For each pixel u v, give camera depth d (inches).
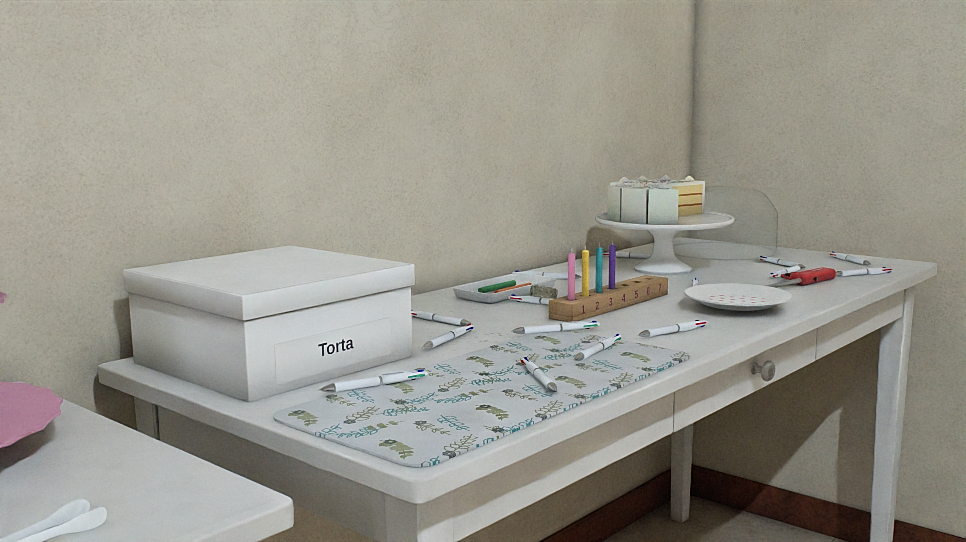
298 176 63.48
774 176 95.63
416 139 71.17
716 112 98.88
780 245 96.22
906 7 85.17
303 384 48.62
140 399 53.11
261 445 43.22
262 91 60.64
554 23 81.82
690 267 79.72
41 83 50.34
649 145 95.12
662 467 104.19
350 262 54.06
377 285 51.46
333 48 64.47
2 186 49.44
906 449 90.59
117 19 53.04
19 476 37.34
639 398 47.84
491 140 77.43
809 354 67.52
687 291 66.21
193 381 49.40
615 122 90.27
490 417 43.30
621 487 98.29
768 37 94.06
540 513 88.17
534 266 83.45
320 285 48.53
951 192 84.80
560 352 54.22
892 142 87.59
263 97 60.75
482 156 76.84
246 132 60.10
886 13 86.37
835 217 92.08
